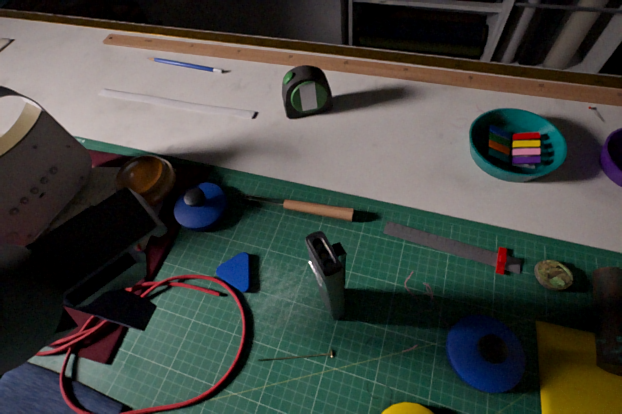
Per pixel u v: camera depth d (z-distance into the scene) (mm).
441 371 305
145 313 240
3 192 367
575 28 1502
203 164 461
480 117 434
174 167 461
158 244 400
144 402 314
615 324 285
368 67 533
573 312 321
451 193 406
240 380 317
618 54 1780
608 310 294
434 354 313
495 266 350
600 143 424
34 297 128
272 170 448
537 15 1653
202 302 360
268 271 371
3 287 114
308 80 442
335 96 513
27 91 592
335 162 446
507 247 361
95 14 2585
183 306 359
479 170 419
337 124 482
